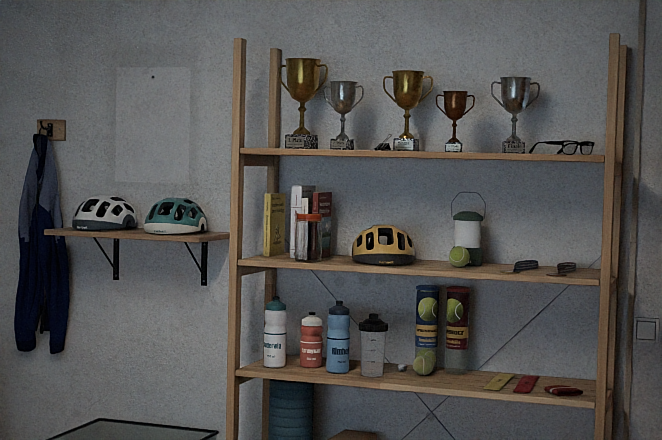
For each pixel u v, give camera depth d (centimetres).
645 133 354.4
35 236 418.0
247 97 397.2
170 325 410.8
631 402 359.3
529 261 358.4
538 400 331.6
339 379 351.3
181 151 406.3
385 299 384.1
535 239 366.9
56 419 428.0
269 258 366.8
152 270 412.1
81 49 417.7
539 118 364.8
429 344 364.7
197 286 406.6
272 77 387.5
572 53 360.5
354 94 359.3
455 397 377.7
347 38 384.4
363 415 388.4
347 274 388.1
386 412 385.7
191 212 406.1
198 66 402.7
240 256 363.2
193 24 402.7
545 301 366.7
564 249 364.0
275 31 392.7
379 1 380.3
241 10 396.5
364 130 383.9
